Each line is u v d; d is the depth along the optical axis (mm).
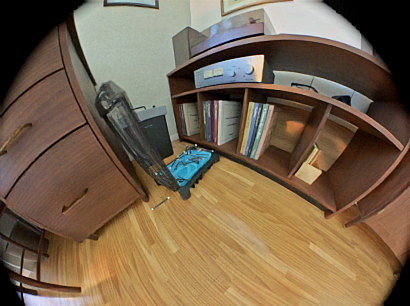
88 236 222
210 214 390
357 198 130
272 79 302
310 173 331
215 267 247
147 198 434
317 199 297
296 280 162
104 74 256
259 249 270
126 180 286
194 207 418
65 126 83
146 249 286
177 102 682
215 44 197
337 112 144
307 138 289
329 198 276
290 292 140
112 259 237
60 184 113
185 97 698
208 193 470
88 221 211
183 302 167
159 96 642
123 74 343
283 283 170
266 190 457
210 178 544
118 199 288
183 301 170
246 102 342
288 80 310
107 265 214
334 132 273
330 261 151
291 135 517
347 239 166
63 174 115
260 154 526
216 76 329
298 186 358
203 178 547
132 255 263
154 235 328
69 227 151
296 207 362
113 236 307
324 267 148
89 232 222
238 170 583
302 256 212
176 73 450
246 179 523
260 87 247
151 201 449
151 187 519
